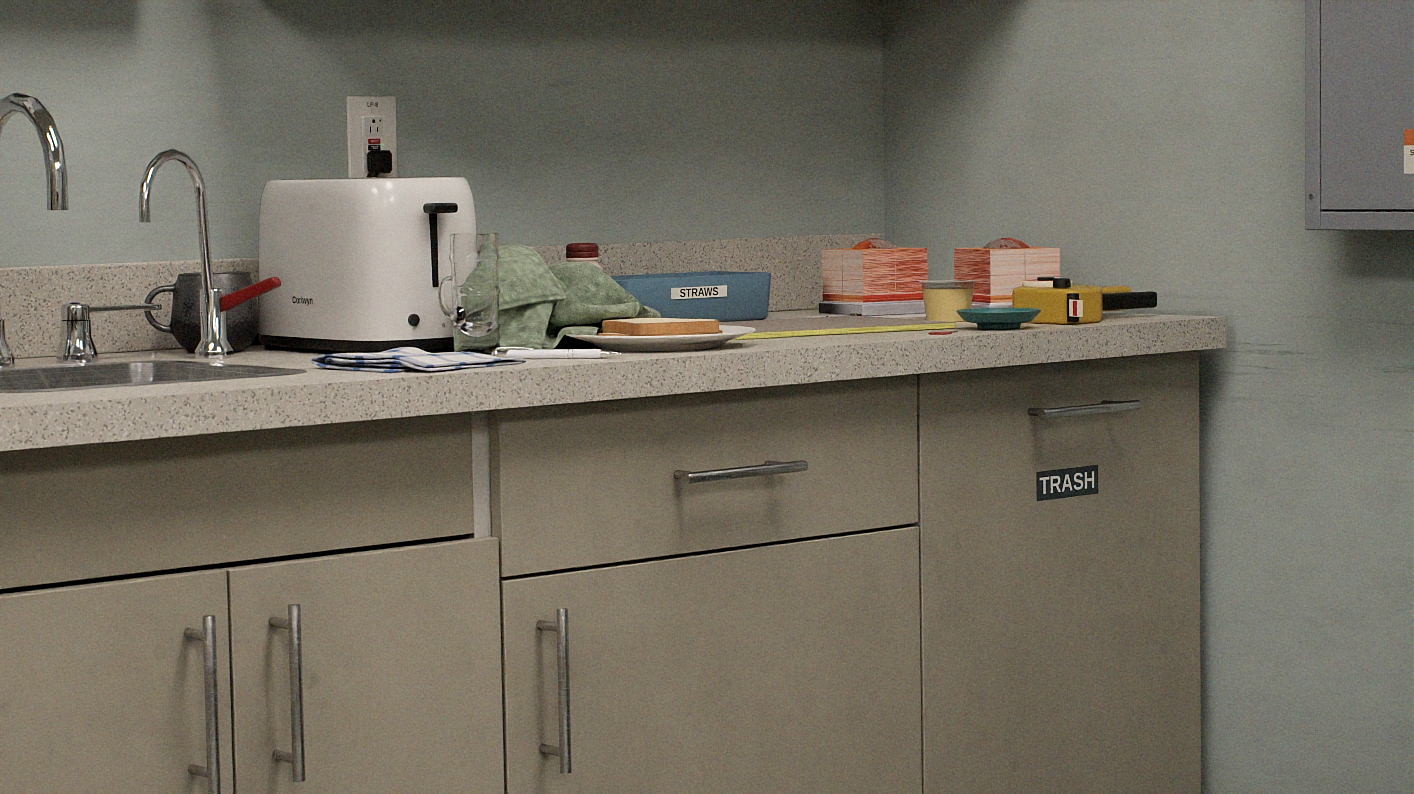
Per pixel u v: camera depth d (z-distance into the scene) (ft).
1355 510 11.764
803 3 13.246
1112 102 12.572
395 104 11.799
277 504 9.352
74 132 10.887
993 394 11.390
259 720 9.268
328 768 9.447
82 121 10.906
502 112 12.172
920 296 12.748
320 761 9.426
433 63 11.932
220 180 11.305
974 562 11.364
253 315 10.833
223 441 9.211
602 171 12.533
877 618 11.034
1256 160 12.021
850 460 10.904
